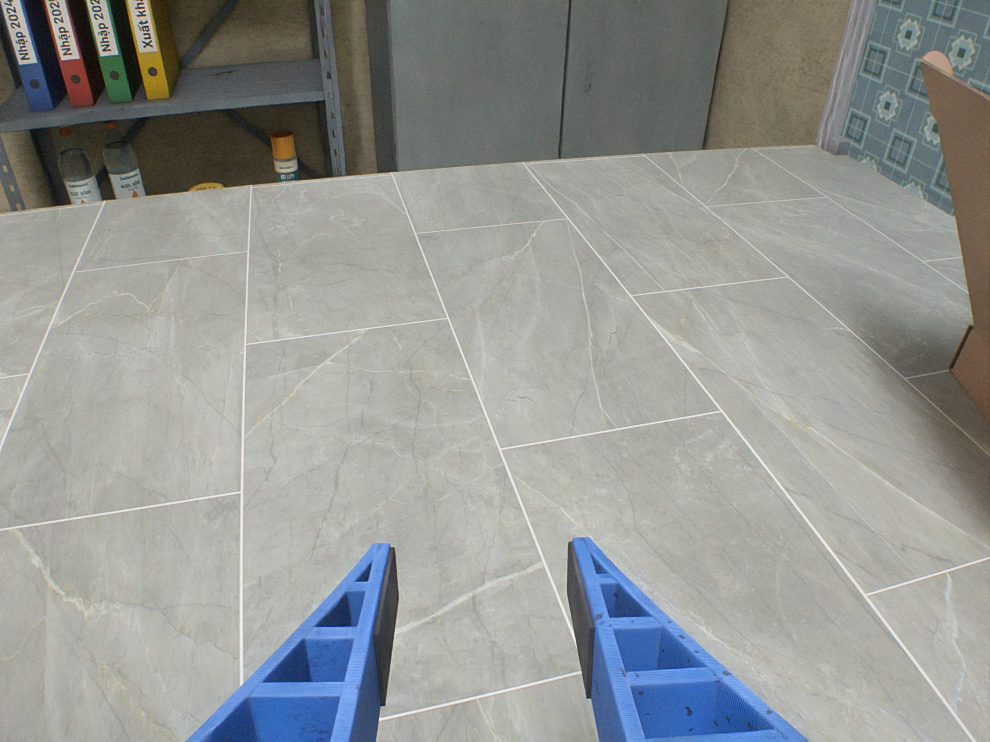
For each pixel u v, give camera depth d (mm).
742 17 1845
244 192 686
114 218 637
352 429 414
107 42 1576
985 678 292
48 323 496
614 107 1900
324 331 495
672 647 128
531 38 1728
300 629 130
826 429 424
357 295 535
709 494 380
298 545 345
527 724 277
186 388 441
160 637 301
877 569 340
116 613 310
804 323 519
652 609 135
